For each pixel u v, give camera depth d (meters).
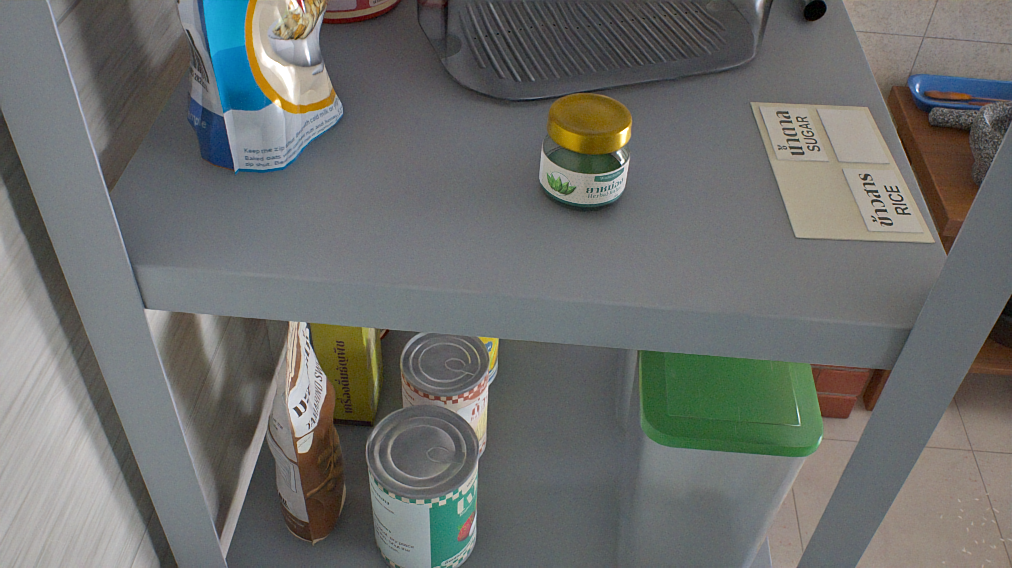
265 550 0.757
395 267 0.462
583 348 0.932
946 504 1.849
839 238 0.490
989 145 1.599
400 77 0.590
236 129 0.496
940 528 1.808
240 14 0.458
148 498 0.632
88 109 0.505
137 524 0.616
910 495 1.861
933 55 1.904
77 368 0.516
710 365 0.643
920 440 0.498
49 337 0.483
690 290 0.458
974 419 2.010
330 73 0.591
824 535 0.566
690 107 0.578
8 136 0.430
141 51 0.565
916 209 0.510
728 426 0.606
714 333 0.458
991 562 1.756
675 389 0.626
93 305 0.474
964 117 1.789
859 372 1.892
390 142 0.539
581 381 0.901
